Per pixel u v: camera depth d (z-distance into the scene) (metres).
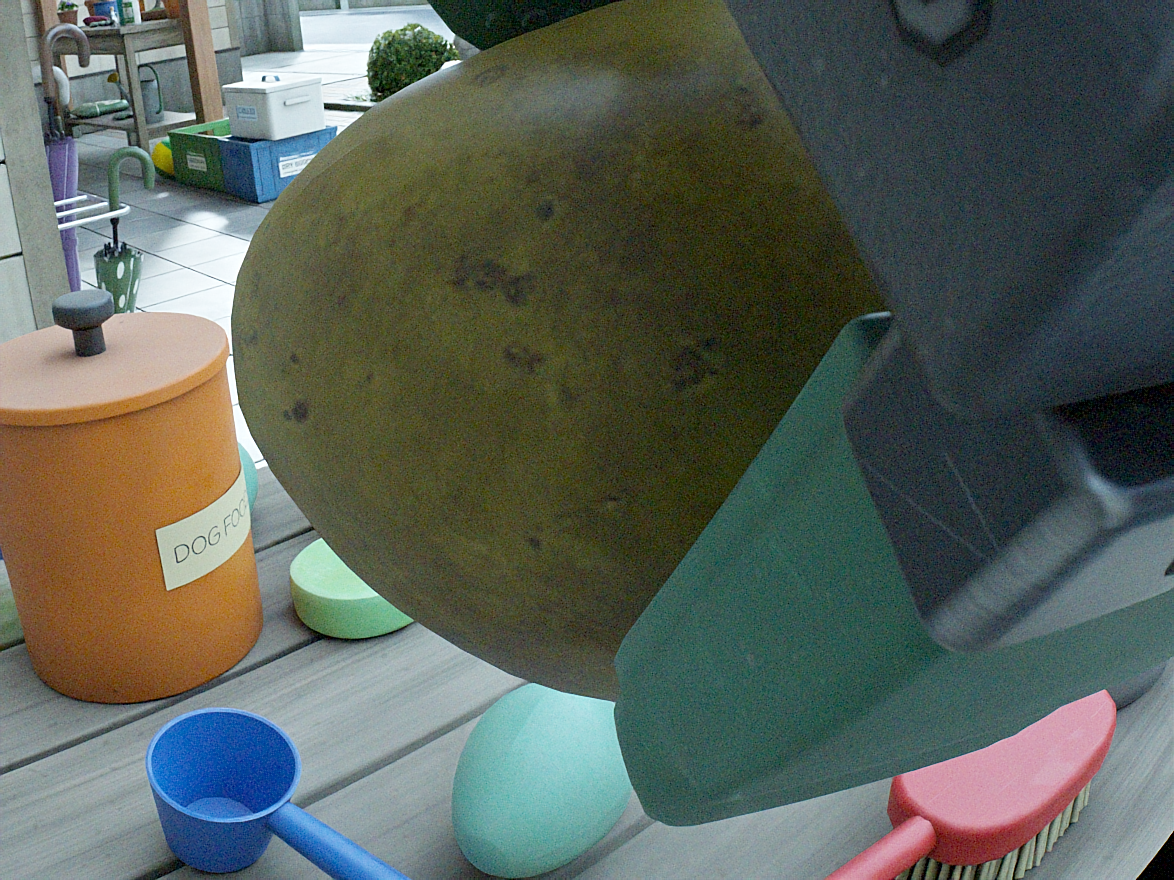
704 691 0.055
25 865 0.387
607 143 0.086
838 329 0.076
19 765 0.453
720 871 0.337
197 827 0.357
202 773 0.402
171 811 0.360
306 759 0.435
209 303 3.323
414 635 0.512
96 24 5.779
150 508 0.470
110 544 0.468
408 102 0.104
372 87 6.932
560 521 0.085
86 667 0.483
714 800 0.056
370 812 0.399
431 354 0.091
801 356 0.076
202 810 0.397
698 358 0.079
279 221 0.109
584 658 0.093
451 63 6.635
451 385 0.089
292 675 0.494
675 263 0.080
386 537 0.097
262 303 0.107
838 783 0.068
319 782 0.420
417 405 0.091
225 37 8.023
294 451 0.104
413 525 0.094
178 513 0.477
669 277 0.080
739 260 0.079
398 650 0.502
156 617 0.478
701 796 0.057
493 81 0.098
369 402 0.095
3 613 0.575
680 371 0.079
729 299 0.078
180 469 0.476
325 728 0.453
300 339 0.101
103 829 0.405
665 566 0.083
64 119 6.437
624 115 0.087
